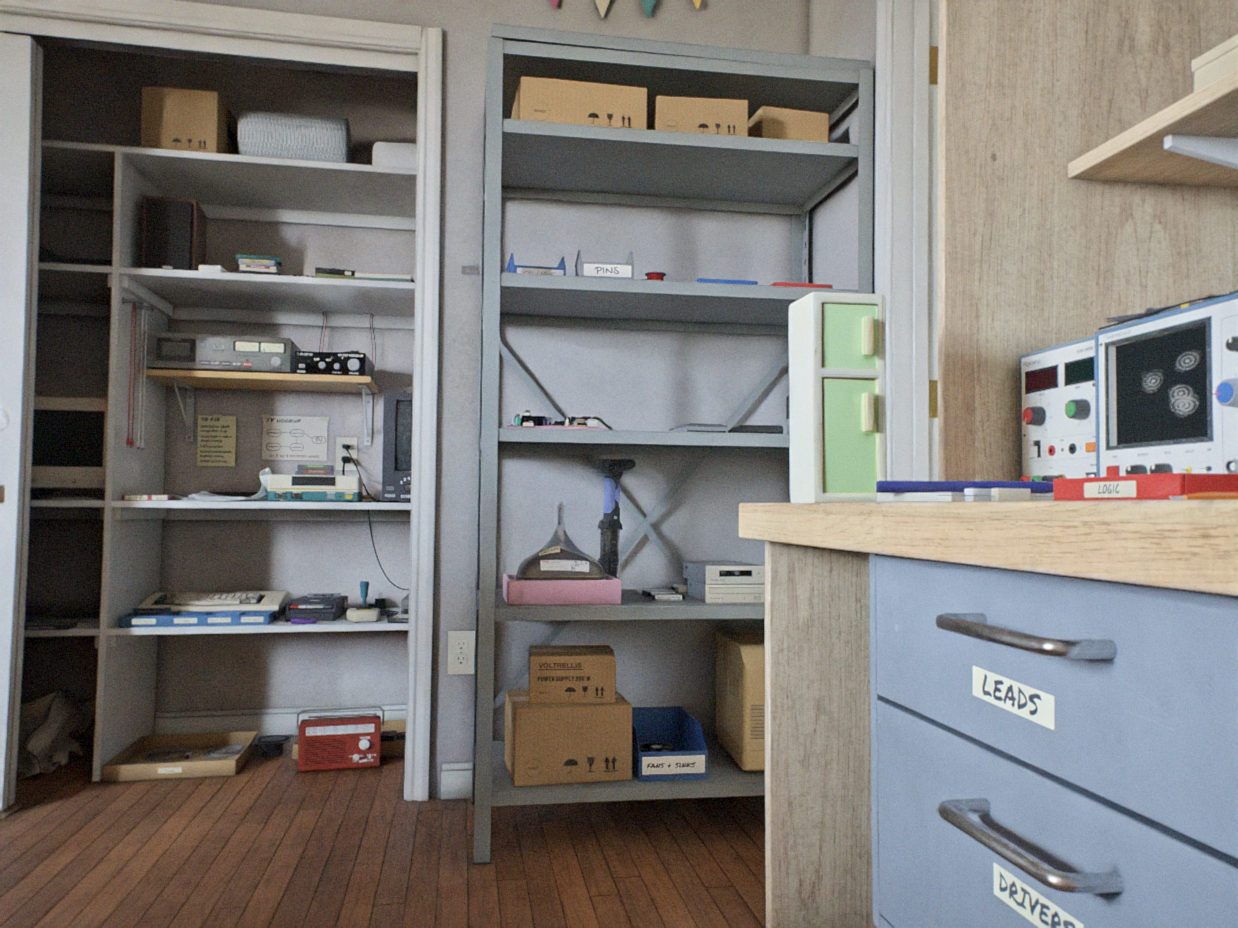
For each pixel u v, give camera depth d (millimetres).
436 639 2521
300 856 2092
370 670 3232
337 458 3241
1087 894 515
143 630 2694
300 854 2104
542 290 2274
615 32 2675
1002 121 1096
